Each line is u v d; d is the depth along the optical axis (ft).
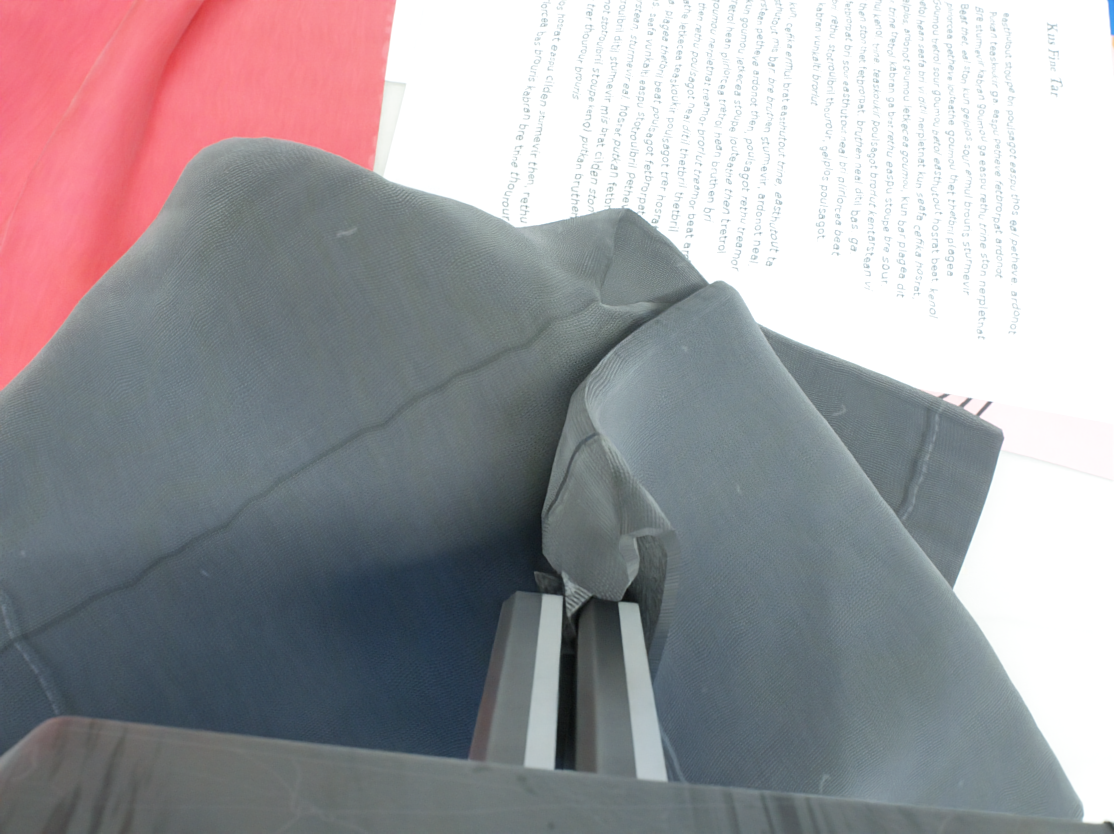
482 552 0.573
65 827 0.201
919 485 0.716
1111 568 0.727
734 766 0.543
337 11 0.831
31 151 0.747
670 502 0.572
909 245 0.796
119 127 0.712
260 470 0.590
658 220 0.786
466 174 0.787
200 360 0.592
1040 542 0.729
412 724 0.581
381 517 0.577
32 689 0.590
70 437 0.603
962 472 0.722
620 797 0.228
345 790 0.221
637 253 0.704
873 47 0.863
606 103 0.815
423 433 0.575
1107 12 0.907
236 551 0.600
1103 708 0.690
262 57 0.807
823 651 0.591
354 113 0.797
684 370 0.609
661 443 0.583
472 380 0.581
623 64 0.831
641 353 0.577
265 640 0.601
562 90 0.817
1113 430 0.764
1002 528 0.730
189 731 0.236
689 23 0.852
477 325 0.584
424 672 0.576
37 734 0.232
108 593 0.601
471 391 0.580
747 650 0.570
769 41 0.853
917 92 0.849
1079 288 0.798
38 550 0.592
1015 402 0.761
